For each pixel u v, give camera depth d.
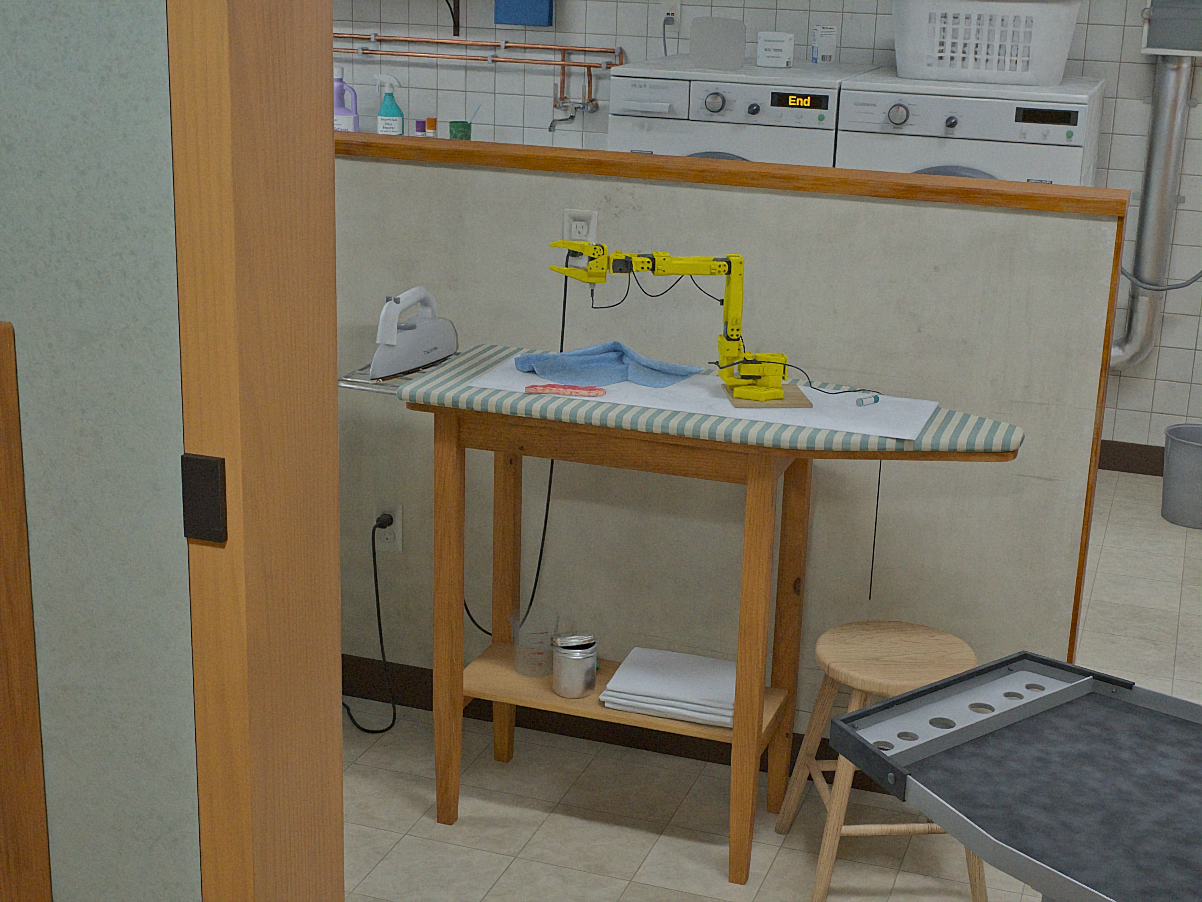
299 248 1.251
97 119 1.175
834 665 3.131
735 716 3.170
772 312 3.435
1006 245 3.254
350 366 3.774
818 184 3.326
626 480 3.632
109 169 1.183
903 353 3.371
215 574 1.242
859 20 5.746
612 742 3.803
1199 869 1.937
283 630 1.300
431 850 3.350
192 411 1.212
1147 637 4.477
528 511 3.726
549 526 3.719
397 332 3.342
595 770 3.685
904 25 5.109
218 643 1.257
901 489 3.444
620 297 3.530
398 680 3.941
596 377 3.280
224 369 1.195
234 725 1.272
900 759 2.146
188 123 1.154
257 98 1.171
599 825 3.463
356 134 3.722
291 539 1.294
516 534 3.567
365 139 3.645
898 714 2.286
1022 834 2.000
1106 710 2.326
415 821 3.455
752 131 5.144
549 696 3.375
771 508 3.049
